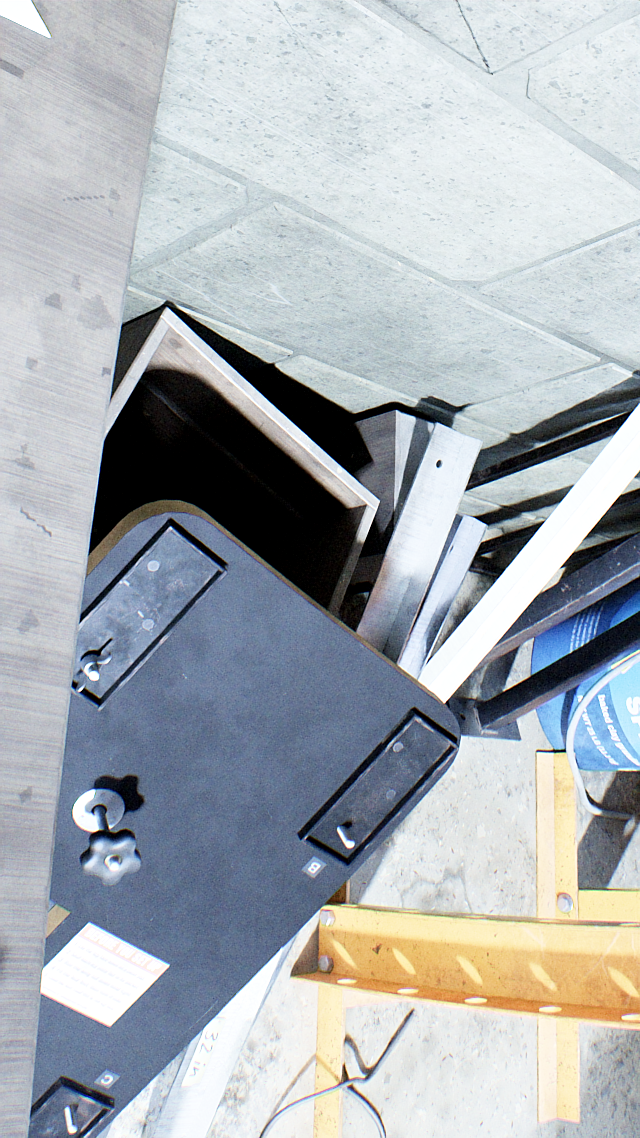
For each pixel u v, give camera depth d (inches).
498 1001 36.46
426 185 30.85
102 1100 30.54
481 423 47.59
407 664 42.11
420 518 41.76
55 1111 30.05
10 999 8.45
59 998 29.98
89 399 11.67
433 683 42.85
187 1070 34.83
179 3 24.60
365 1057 42.83
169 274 35.77
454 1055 46.06
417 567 41.57
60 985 29.98
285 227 33.00
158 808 30.95
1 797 9.25
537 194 31.16
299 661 32.46
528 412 45.86
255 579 31.69
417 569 41.52
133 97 13.67
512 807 55.29
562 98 27.40
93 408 11.66
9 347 11.19
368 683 33.48
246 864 32.27
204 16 24.96
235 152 29.63
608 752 57.02
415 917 39.44
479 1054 47.06
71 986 30.12
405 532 41.28
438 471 42.30
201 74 26.78
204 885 31.74
